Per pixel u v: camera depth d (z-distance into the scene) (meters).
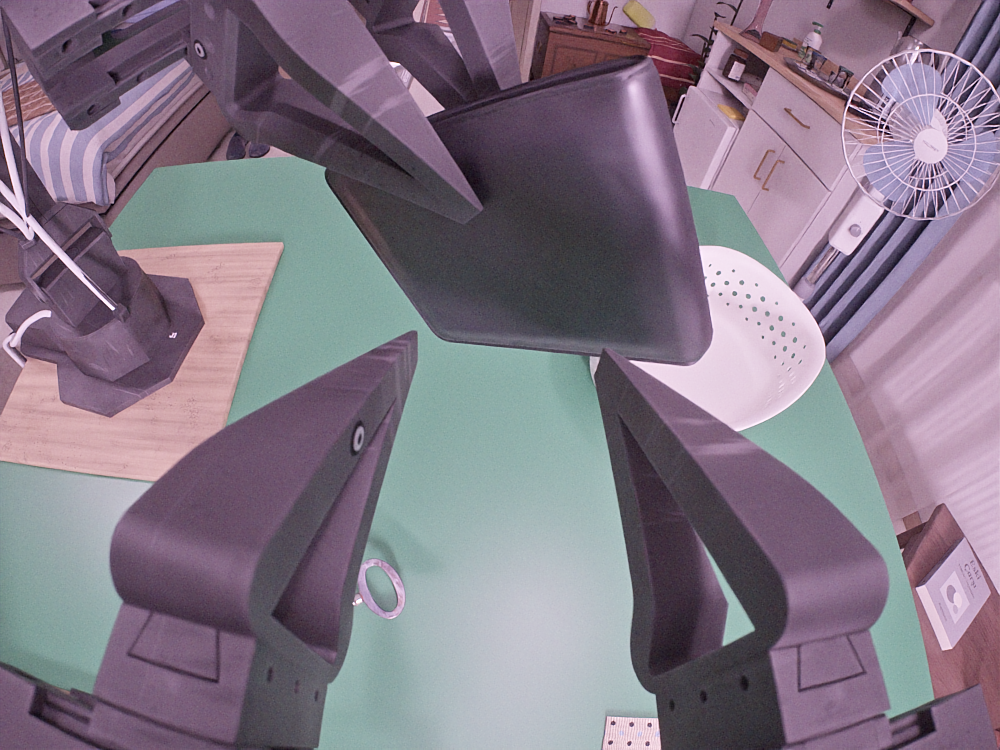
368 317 0.518
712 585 0.080
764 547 0.050
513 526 0.405
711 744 0.051
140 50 0.074
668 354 0.132
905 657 0.350
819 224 1.280
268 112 0.096
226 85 0.090
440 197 0.111
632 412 0.092
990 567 0.825
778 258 1.441
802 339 0.487
